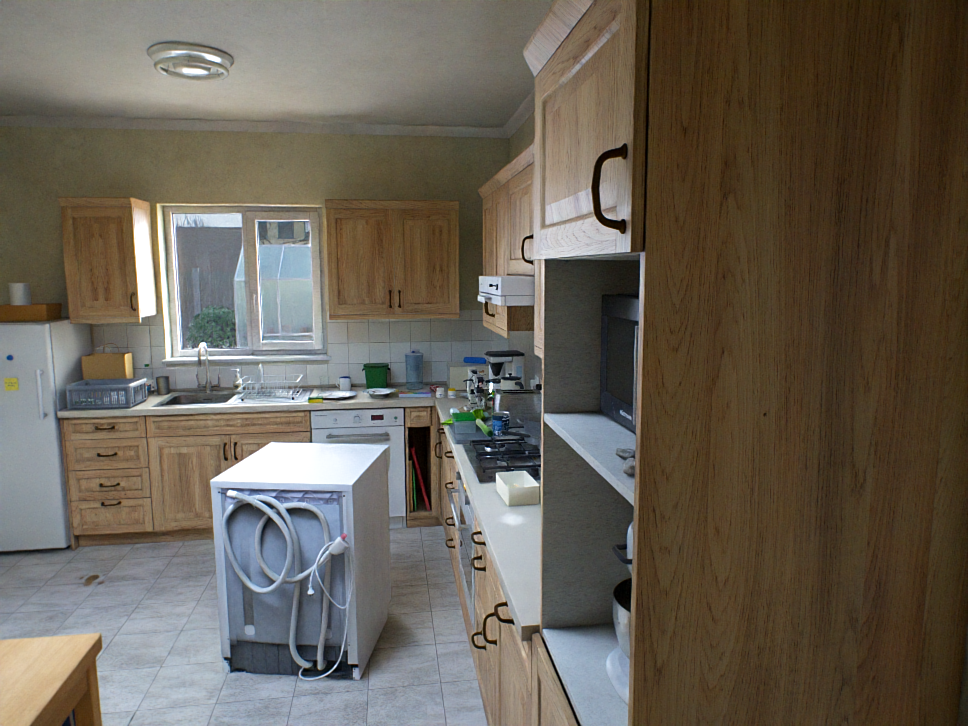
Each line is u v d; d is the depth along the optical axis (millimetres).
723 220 904
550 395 1505
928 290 964
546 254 1360
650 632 968
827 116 907
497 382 4118
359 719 2604
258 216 4734
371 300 4498
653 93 867
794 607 999
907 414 986
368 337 4850
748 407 945
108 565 3976
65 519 4130
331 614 2815
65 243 4165
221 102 4005
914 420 989
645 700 982
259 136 4571
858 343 958
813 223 924
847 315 950
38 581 3769
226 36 2877
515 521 2250
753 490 963
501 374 4424
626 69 890
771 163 903
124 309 4267
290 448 3283
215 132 4525
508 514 2317
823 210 924
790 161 907
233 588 2840
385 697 2739
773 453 961
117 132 4435
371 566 3042
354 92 3799
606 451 1189
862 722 1046
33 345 3951
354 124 4601
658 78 865
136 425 4147
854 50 900
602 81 992
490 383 4442
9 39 2887
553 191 1295
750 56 880
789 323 938
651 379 918
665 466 938
